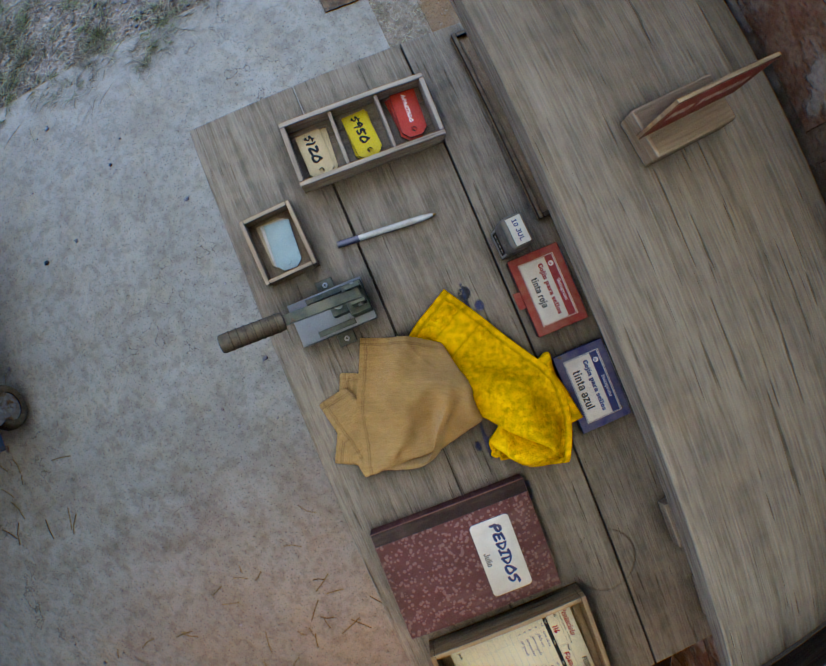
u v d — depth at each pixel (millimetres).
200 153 654
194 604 1403
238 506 1412
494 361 639
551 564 619
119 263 1433
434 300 649
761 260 307
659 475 320
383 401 624
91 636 1399
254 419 1420
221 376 1423
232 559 1408
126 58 1452
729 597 300
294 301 648
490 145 655
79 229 1436
